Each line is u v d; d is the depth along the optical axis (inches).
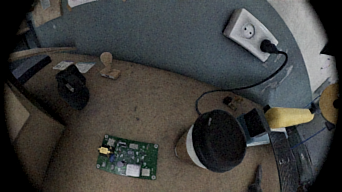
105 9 5.51
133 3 5.48
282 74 7.66
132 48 9.69
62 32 6.12
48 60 6.02
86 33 7.44
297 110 3.41
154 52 9.98
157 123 6.40
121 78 8.57
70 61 8.13
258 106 13.16
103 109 5.78
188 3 5.36
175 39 8.48
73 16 4.89
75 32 6.88
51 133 2.24
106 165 3.36
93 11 5.32
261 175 3.80
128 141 4.82
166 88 9.26
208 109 8.75
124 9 5.89
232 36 5.55
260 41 4.88
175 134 6.15
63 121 3.72
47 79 4.80
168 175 4.07
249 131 5.21
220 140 2.26
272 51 4.09
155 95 8.22
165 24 7.29
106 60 6.43
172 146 5.48
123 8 5.79
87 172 2.63
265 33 4.13
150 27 7.62
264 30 3.98
